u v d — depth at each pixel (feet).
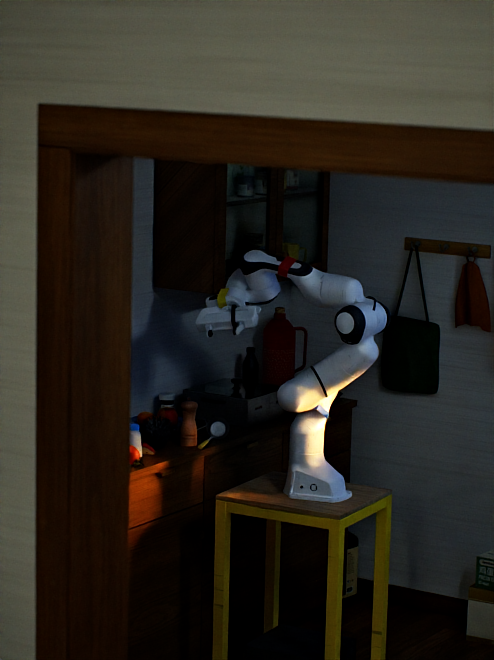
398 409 23.730
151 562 19.969
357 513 19.355
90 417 9.983
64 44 9.576
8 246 9.956
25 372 10.005
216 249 21.166
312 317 24.255
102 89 9.480
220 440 20.940
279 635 20.343
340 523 19.001
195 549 20.667
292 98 8.873
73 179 9.640
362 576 24.349
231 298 19.671
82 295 9.805
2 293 10.021
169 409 21.440
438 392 23.382
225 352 23.231
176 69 9.215
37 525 10.067
